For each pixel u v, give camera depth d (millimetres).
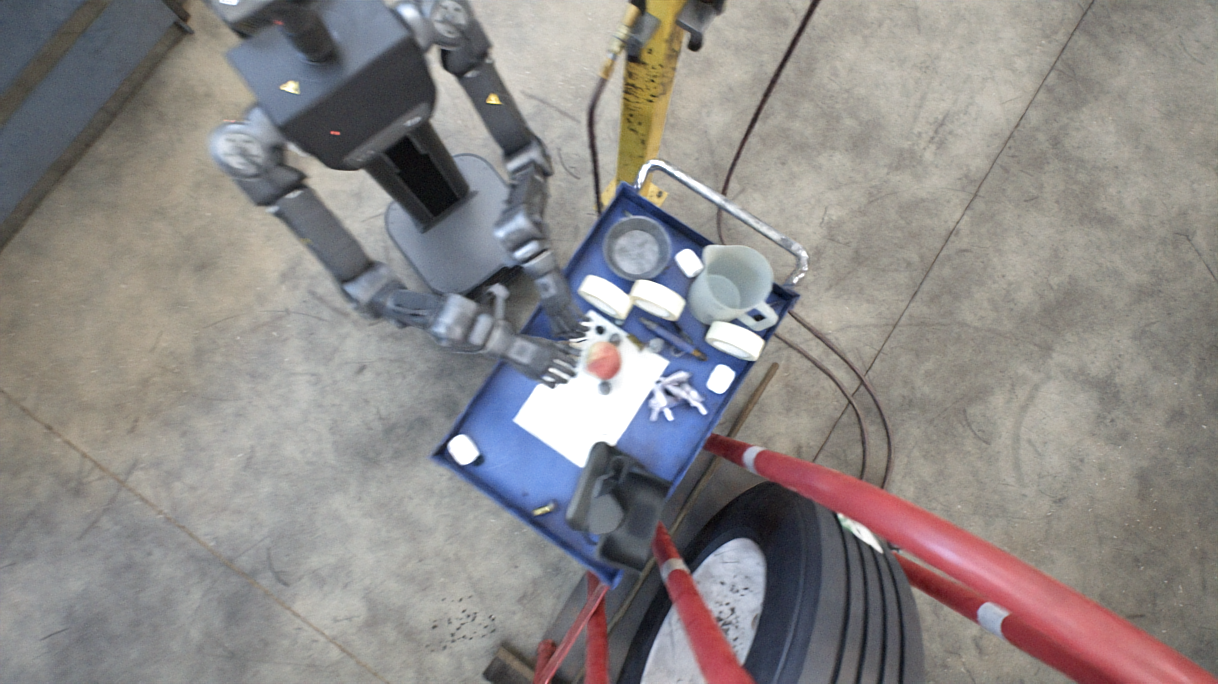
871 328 1938
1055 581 517
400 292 894
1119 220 1995
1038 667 1786
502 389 1085
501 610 1805
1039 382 1913
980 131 2041
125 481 1858
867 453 1860
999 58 2082
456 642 1791
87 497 1851
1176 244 1984
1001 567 530
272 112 797
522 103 2052
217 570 1820
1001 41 2092
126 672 1776
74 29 1735
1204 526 1848
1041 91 2064
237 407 1894
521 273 1918
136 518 1842
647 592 1809
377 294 919
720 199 1040
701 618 819
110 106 2004
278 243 1974
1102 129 2044
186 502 1850
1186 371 1920
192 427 1884
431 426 1887
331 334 1930
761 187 2009
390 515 1846
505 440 1071
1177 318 1946
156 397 1898
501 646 1790
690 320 1105
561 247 1975
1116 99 2061
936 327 1939
